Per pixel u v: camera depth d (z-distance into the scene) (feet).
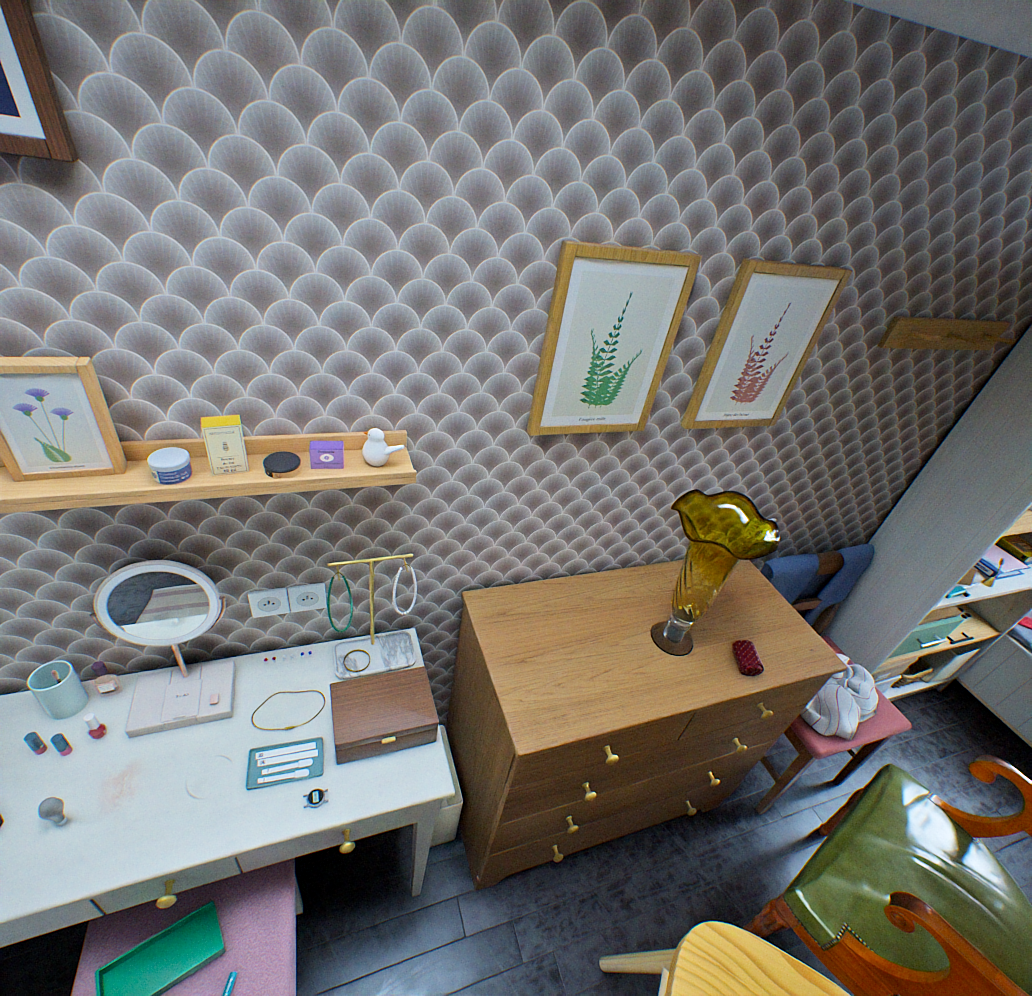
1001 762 4.753
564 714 3.896
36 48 2.025
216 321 2.833
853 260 3.920
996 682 7.863
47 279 2.503
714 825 6.239
